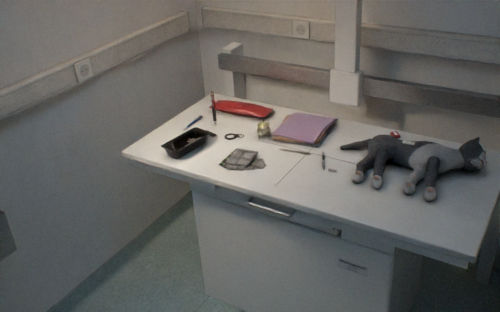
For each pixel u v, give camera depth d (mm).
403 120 2572
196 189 2328
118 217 2757
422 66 2406
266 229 2205
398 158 2053
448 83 2377
